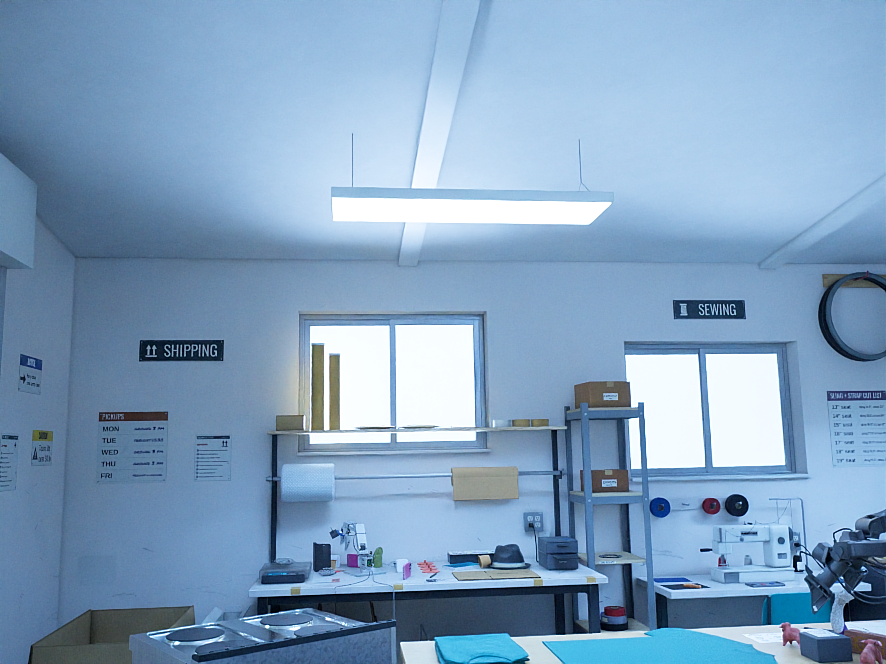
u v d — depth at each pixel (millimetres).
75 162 3786
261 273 5077
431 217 3691
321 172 3966
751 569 4793
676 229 4834
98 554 4729
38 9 2735
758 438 5444
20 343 4128
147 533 4777
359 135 3628
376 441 5183
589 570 4440
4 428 3933
